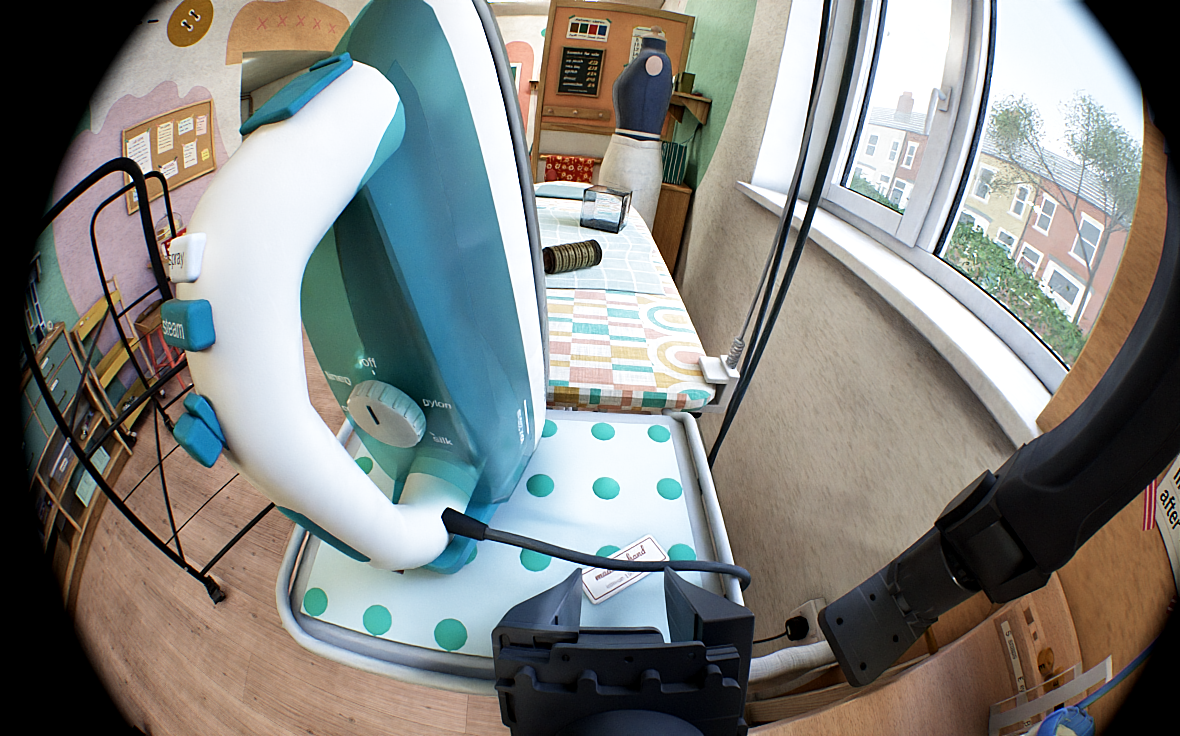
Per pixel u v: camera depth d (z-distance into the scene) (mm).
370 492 110
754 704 564
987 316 461
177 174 845
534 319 177
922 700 132
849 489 565
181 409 1016
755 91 956
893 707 134
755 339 349
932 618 170
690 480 281
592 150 2235
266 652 527
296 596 148
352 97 58
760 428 939
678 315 450
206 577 529
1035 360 348
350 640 142
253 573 694
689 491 273
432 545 161
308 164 53
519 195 134
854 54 140
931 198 567
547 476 261
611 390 328
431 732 559
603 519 241
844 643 172
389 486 228
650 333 407
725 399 366
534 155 2223
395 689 623
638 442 300
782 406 839
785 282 254
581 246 486
